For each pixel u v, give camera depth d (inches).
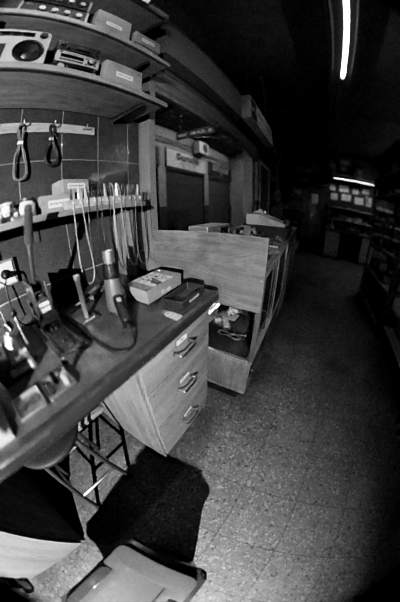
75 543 9.48
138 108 26.33
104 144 30.04
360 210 165.09
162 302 29.16
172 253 40.56
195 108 45.38
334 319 80.20
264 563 9.47
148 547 8.70
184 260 39.64
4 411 9.83
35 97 12.94
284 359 60.88
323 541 10.16
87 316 24.47
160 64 21.71
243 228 53.00
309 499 20.33
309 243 214.38
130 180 38.61
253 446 35.05
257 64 46.68
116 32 11.25
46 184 23.62
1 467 5.57
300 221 210.53
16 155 16.71
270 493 23.91
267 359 61.71
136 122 34.02
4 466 5.80
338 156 153.93
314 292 108.00
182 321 24.55
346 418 36.07
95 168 30.51
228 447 35.50
